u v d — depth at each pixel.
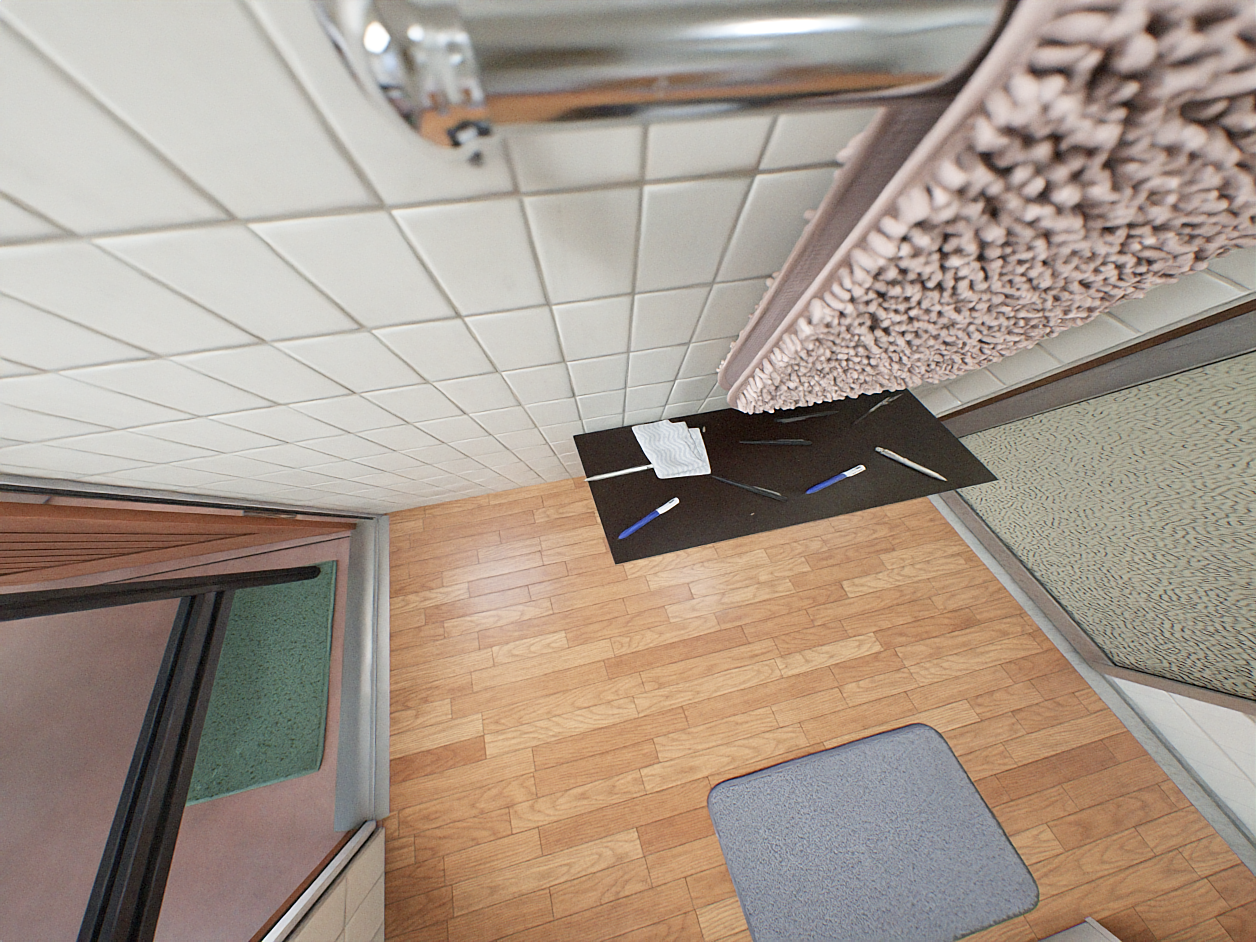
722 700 0.629
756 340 0.314
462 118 0.098
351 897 0.462
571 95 0.099
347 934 0.443
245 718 0.607
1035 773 0.579
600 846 0.534
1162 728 0.603
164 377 0.232
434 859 0.526
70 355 0.200
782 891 0.507
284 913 0.408
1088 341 0.502
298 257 0.171
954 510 0.802
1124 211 0.171
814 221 0.191
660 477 0.472
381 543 0.769
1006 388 0.619
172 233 0.150
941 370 0.398
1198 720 0.558
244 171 0.134
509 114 0.101
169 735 0.441
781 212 0.205
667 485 0.479
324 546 0.770
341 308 0.208
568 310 0.251
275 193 0.143
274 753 0.584
